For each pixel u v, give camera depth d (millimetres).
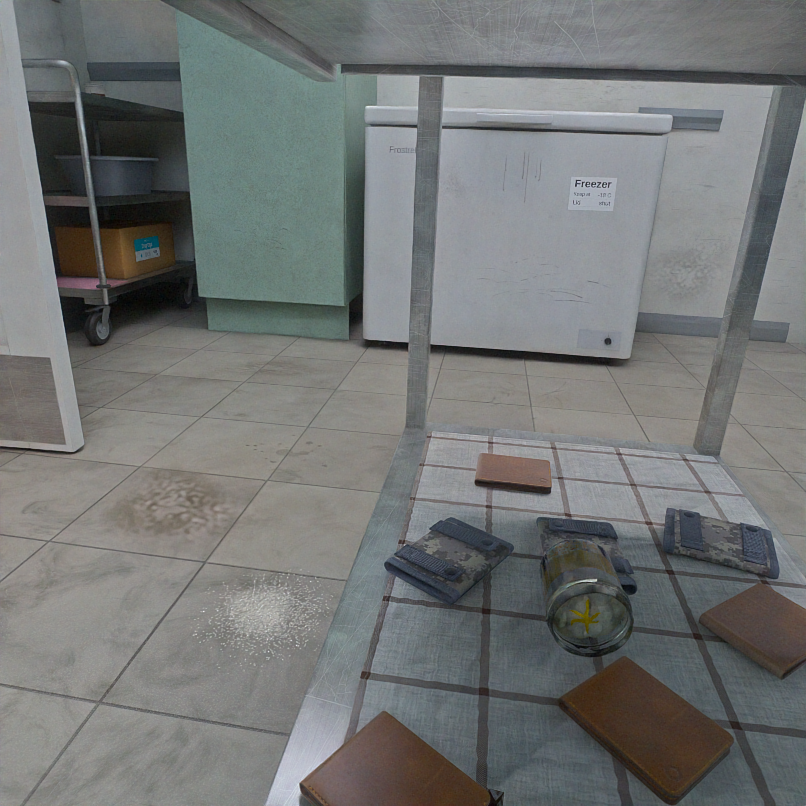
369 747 462
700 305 2643
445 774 443
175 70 2597
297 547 1070
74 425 1357
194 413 1632
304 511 1184
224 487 1261
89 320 2142
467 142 1965
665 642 600
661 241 2574
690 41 335
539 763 470
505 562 718
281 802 434
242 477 1305
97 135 2698
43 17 2373
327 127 2066
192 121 2125
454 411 1715
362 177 2400
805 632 598
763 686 549
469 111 1928
